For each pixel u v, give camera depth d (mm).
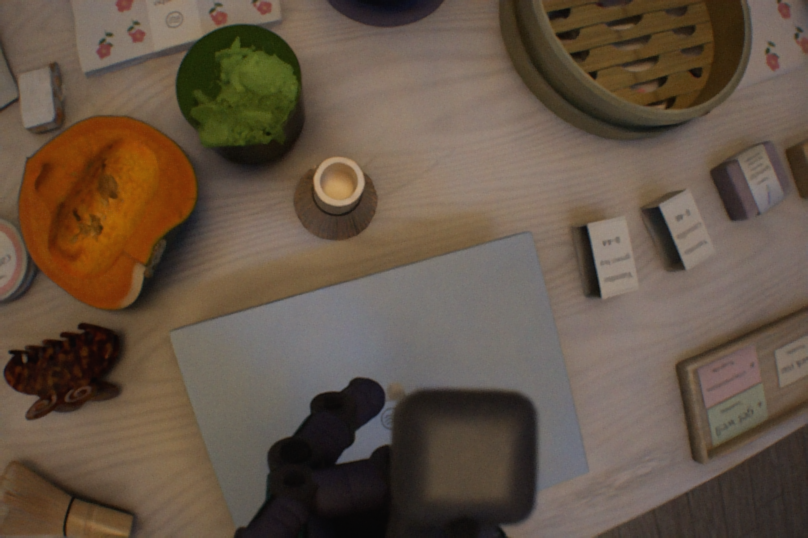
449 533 52
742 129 509
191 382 388
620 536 1377
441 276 408
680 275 501
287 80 357
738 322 510
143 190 409
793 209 518
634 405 497
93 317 439
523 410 55
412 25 468
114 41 424
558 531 490
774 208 515
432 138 471
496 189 478
